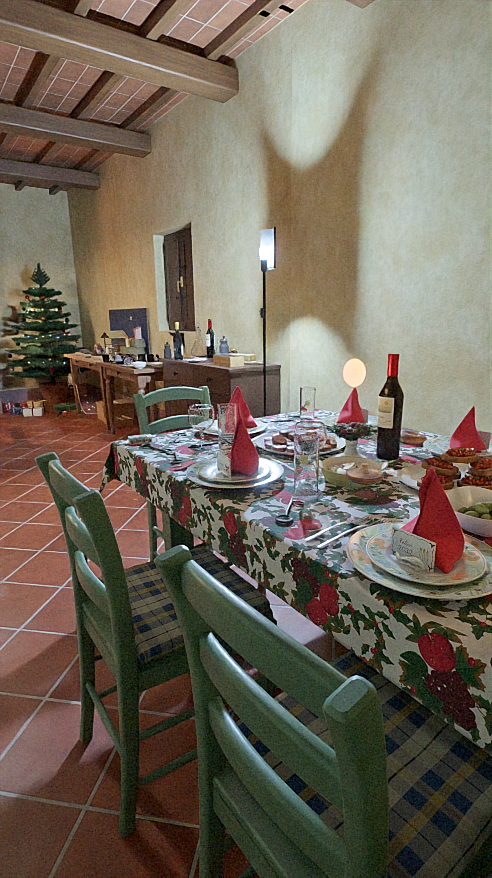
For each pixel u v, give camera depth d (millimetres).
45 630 1877
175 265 4706
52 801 1214
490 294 2148
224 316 3961
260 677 1269
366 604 773
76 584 1267
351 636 817
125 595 986
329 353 3034
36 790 1242
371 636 777
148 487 1491
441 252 2307
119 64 2953
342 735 411
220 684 642
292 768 539
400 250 2491
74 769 1298
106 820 1165
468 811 692
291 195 3088
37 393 7097
